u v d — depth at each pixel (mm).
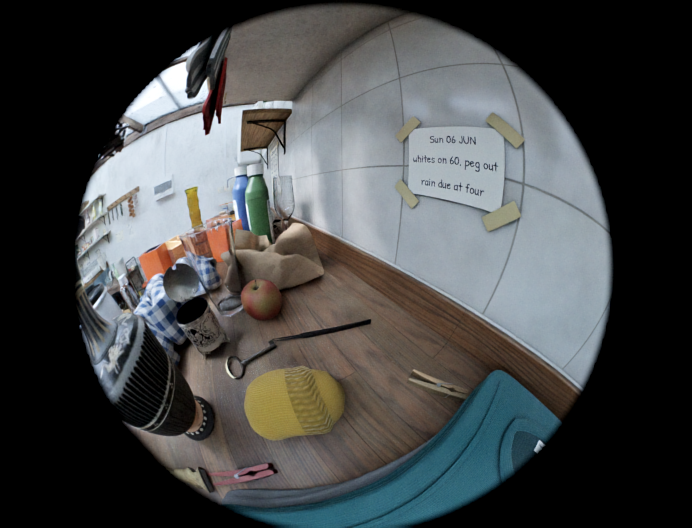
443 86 80
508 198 92
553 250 61
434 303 196
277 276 281
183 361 134
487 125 74
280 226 548
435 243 185
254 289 215
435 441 60
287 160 553
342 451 82
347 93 195
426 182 164
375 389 142
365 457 75
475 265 145
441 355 169
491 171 95
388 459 70
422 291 209
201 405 86
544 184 52
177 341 141
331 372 163
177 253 362
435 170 148
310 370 127
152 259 252
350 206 311
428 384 130
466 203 132
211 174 1390
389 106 153
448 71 59
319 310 256
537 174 55
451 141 115
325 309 258
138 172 629
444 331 188
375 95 158
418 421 102
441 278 190
